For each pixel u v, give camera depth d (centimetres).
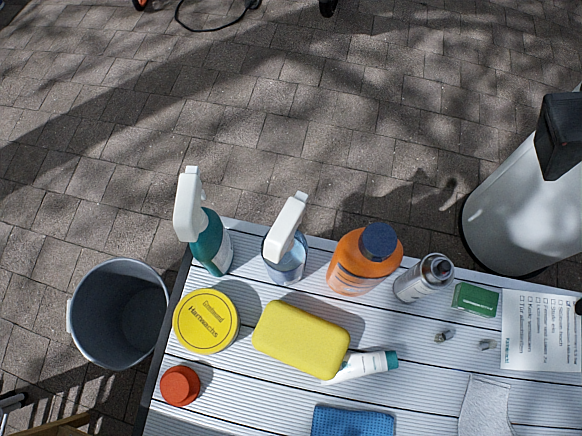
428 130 136.1
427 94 142.2
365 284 51.8
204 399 58.0
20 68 147.1
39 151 131.1
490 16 161.6
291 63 146.4
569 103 60.4
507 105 141.8
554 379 59.0
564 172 69.7
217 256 55.4
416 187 127.5
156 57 147.6
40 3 164.0
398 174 129.2
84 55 148.7
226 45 149.8
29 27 157.3
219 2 160.0
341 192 126.4
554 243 84.9
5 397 92.6
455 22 158.6
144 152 131.0
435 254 51.4
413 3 162.2
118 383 103.0
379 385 59.2
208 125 135.3
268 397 58.4
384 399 58.4
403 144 133.6
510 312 63.5
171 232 120.4
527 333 62.1
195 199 44.5
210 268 58.2
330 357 55.7
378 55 149.1
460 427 56.1
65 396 100.5
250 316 63.1
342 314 63.4
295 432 56.4
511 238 96.3
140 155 130.5
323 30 153.7
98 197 124.5
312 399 58.4
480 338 62.0
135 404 101.0
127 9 159.2
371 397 58.5
